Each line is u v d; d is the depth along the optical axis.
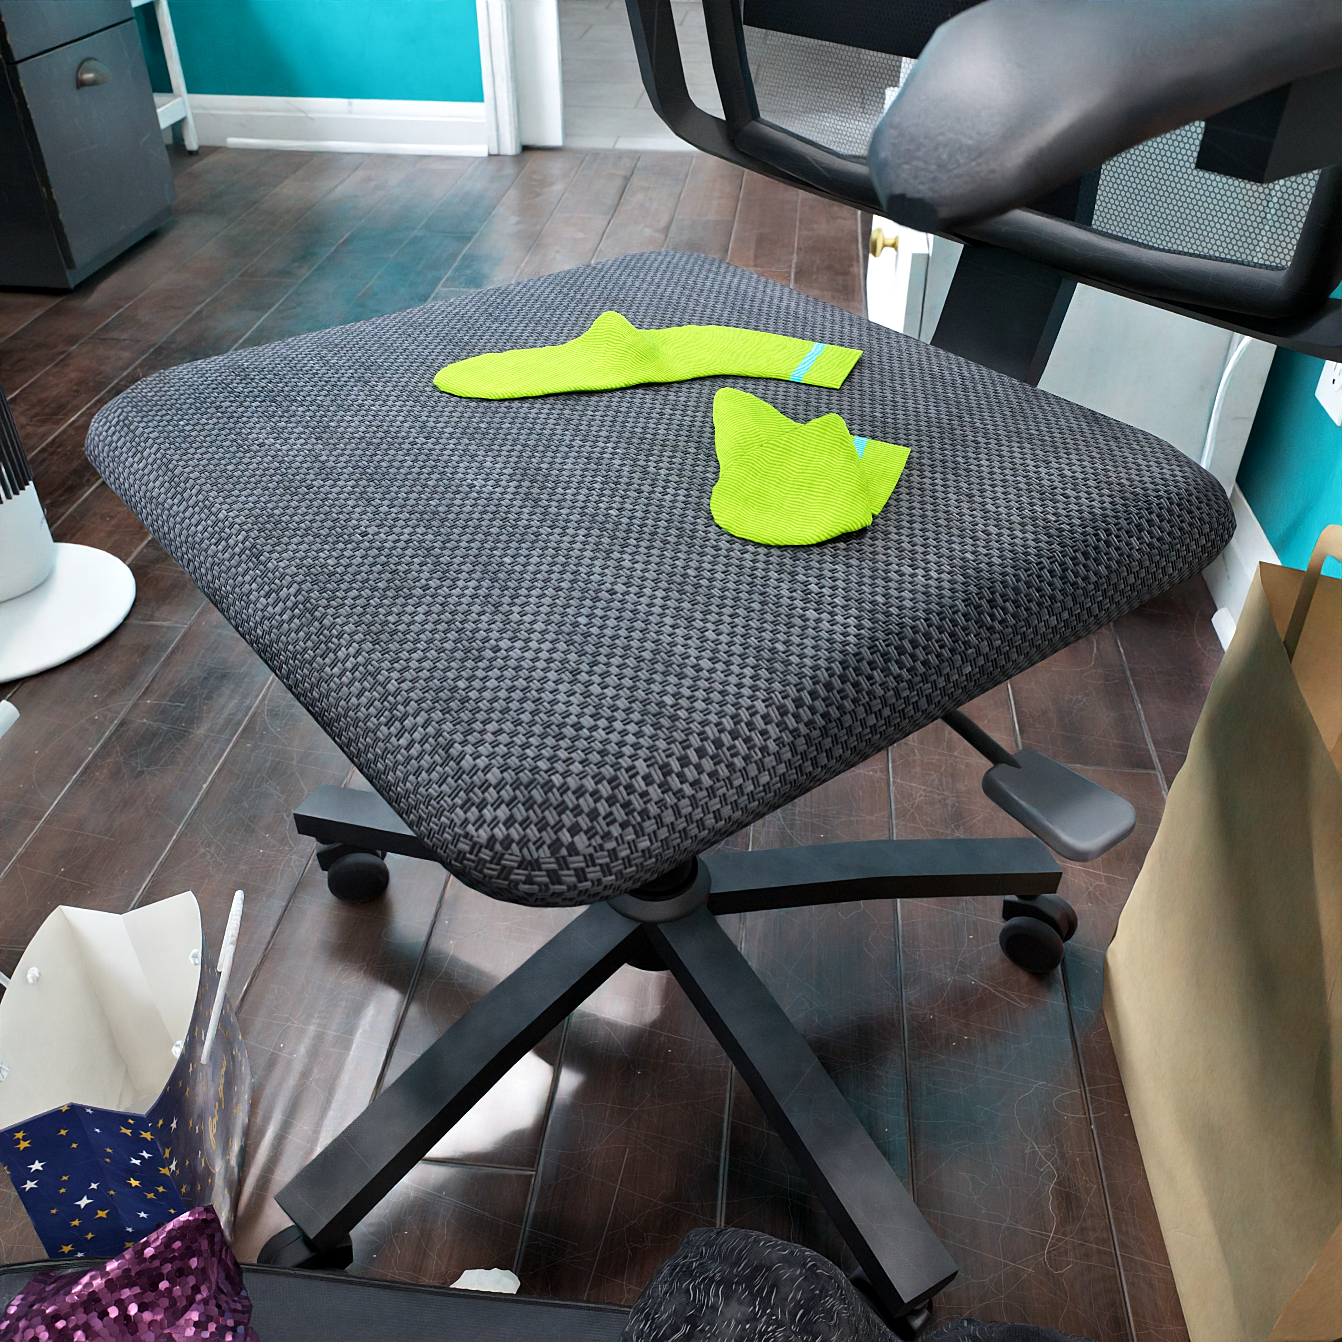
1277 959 0.639
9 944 1.007
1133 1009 0.876
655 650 0.482
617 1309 0.635
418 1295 0.642
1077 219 0.699
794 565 0.530
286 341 0.748
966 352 0.825
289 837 1.105
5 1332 0.623
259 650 0.536
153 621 1.379
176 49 2.827
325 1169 0.735
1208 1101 0.739
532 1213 0.822
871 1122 0.876
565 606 0.502
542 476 0.582
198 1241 0.621
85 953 0.798
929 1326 0.764
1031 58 0.275
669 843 0.438
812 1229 0.813
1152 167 1.187
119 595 1.392
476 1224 0.816
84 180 2.156
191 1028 0.707
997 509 0.573
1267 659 0.675
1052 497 0.585
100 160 2.200
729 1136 0.867
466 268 2.317
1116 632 1.362
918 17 0.729
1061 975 0.981
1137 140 0.270
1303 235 0.585
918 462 0.600
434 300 2.183
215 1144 0.768
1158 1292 0.781
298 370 0.692
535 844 0.424
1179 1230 0.784
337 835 0.977
